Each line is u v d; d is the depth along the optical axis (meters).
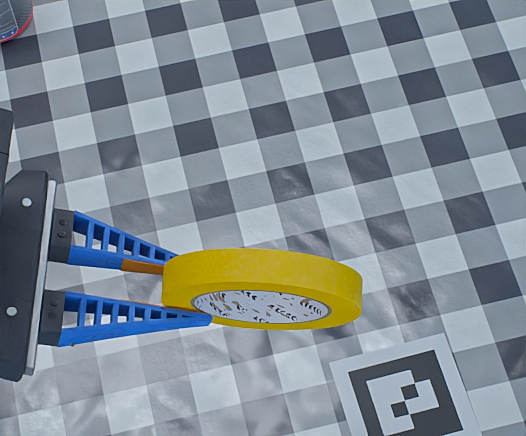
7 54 1.229
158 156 1.160
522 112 1.160
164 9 1.246
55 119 1.187
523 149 1.140
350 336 1.059
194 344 1.063
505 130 1.152
